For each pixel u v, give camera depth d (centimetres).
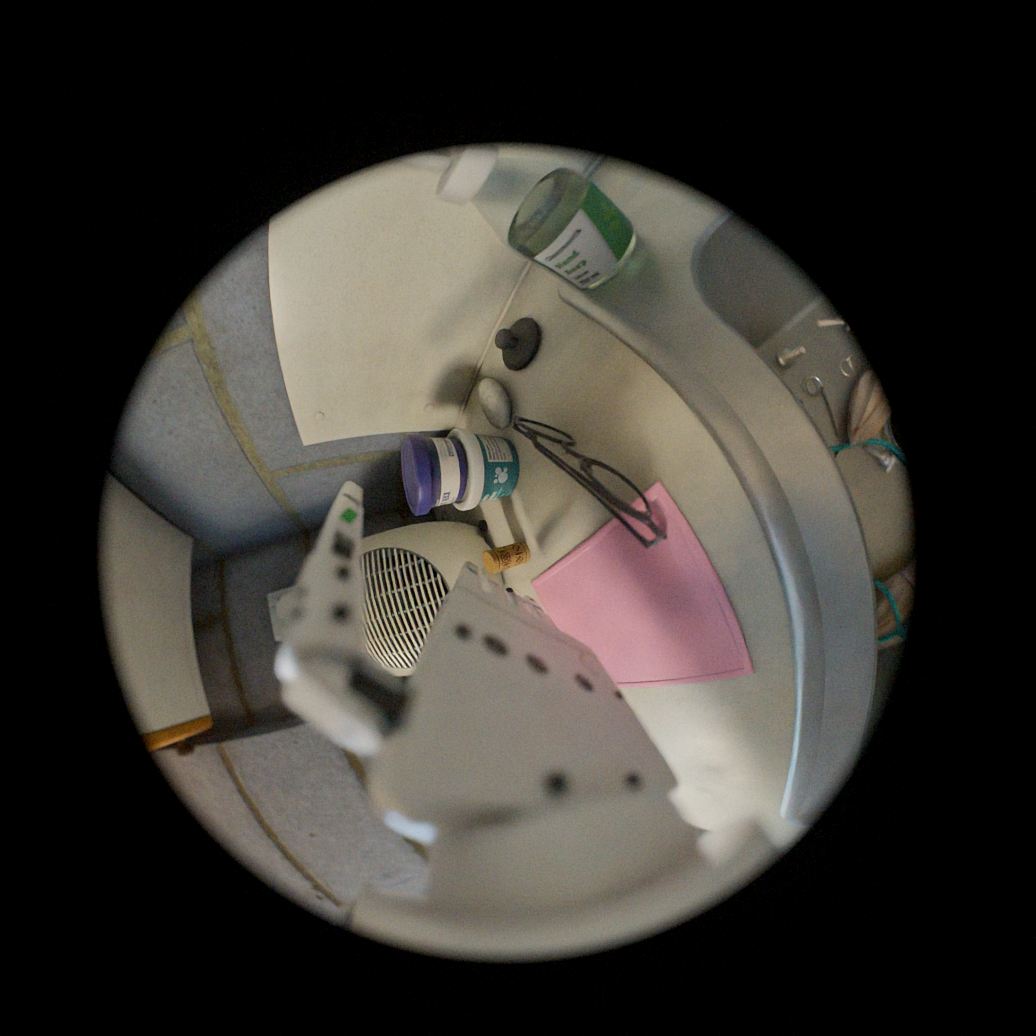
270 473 19.6
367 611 21.8
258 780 9.5
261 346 7.3
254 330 5.7
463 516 35.5
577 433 14.3
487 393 17.9
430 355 17.4
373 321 11.3
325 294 6.8
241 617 23.3
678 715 11.4
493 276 11.0
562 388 13.9
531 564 23.3
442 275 9.7
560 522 18.3
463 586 8.6
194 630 16.0
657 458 10.3
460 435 17.6
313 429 18.1
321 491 28.8
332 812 12.9
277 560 30.5
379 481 34.6
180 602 10.8
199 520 14.8
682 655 11.1
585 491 15.3
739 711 7.5
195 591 18.2
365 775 18.4
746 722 6.9
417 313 12.5
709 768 8.5
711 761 8.5
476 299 13.0
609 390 11.1
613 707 5.9
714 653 9.2
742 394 5.2
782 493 5.1
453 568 26.1
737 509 7.4
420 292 10.6
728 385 5.6
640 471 11.4
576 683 6.3
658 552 11.6
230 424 10.6
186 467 8.8
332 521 6.4
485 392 17.9
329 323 9.3
